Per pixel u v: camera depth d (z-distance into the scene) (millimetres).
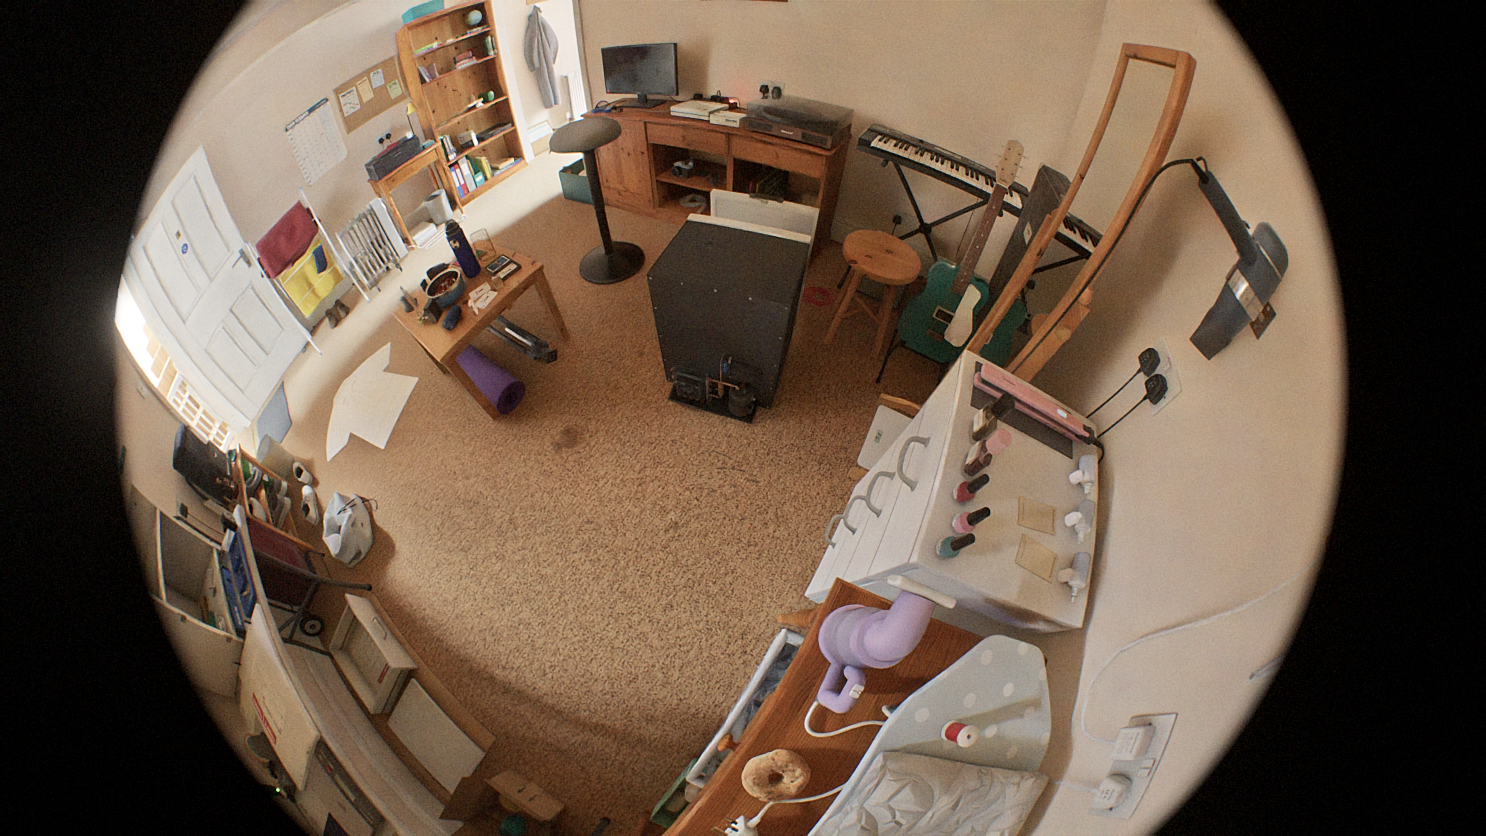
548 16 2264
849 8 1104
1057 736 237
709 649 1004
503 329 1737
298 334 1606
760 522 1251
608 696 891
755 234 1229
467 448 1358
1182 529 235
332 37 690
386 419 1403
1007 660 311
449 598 1004
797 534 1227
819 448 1413
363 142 1571
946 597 304
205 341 691
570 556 1154
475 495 1247
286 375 1537
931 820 171
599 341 1691
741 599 1101
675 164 1995
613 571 1137
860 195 1892
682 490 1311
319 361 1614
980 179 1216
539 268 1324
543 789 640
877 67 1292
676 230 2204
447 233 1098
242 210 775
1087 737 182
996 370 555
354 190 1723
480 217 2439
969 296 1257
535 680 889
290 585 627
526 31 2184
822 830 198
